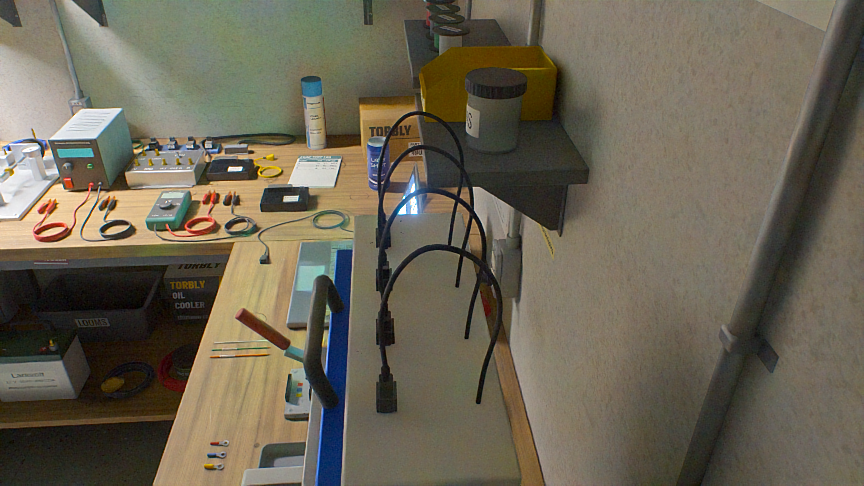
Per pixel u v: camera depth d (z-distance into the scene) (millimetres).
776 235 393
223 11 2056
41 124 2204
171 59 2123
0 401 2120
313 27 2104
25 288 2473
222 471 1096
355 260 616
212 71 2154
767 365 432
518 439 1162
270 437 1159
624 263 693
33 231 1698
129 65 2123
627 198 679
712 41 494
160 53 2110
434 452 428
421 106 966
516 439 1162
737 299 432
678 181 559
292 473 939
